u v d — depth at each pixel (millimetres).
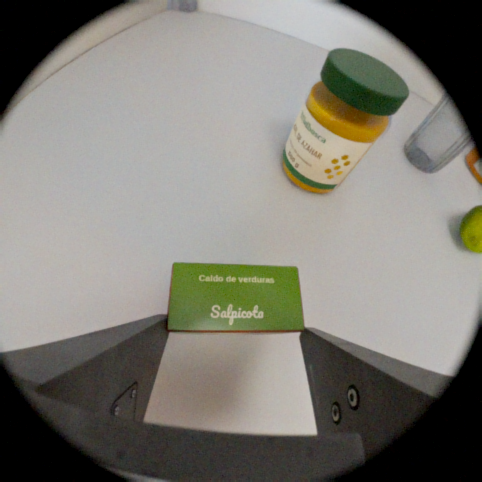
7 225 186
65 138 234
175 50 331
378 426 52
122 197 212
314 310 189
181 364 161
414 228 238
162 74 299
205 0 395
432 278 215
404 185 264
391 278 210
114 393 61
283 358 171
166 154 239
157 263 190
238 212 219
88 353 52
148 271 186
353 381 70
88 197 208
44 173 213
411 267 217
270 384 162
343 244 218
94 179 216
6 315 156
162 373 157
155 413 146
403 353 181
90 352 53
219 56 335
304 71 345
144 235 199
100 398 53
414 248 227
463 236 225
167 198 217
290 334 179
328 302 193
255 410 154
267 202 228
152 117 260
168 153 239
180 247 198
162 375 157
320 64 364
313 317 186
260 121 277
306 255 209
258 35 386
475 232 207
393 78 149
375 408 56
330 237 220
